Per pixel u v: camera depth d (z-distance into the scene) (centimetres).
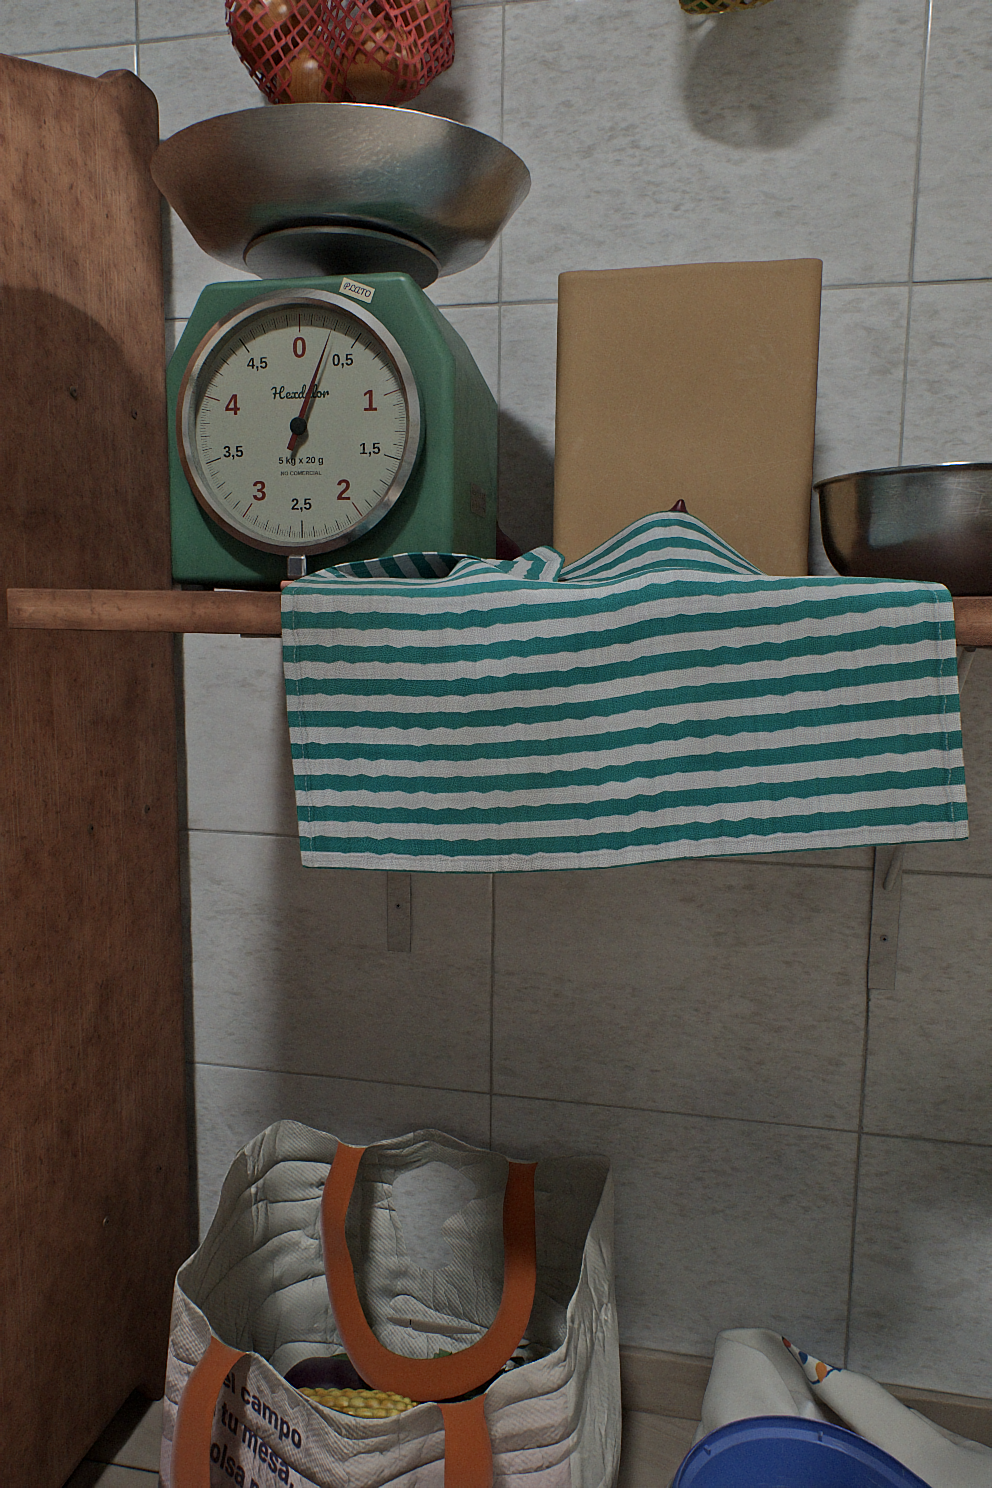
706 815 51.9
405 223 65.1
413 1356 102.9
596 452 77.1
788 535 75.0
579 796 52.7
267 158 61.3
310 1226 102.2
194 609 56.4
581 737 52.3
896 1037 91.1
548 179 88.0
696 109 85.0
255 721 99.6
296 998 102.3
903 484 66.4
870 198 83.3
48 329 77.1
